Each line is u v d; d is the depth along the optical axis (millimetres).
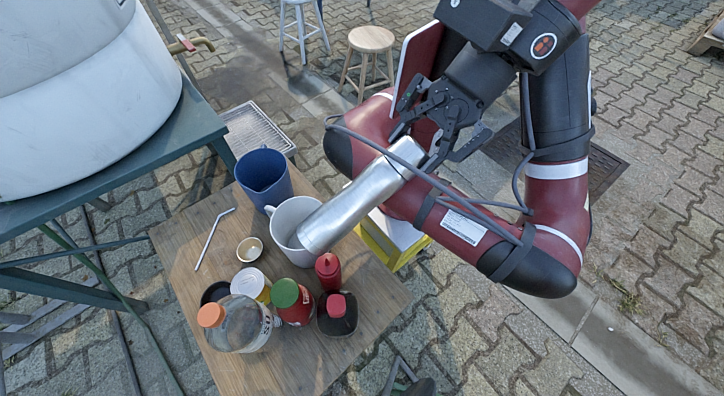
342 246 741
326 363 586
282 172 796
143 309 1108
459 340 1081
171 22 2599
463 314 1138
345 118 550
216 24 2590
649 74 2174
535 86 403
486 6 208
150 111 690
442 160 363
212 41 2403
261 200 682
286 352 597
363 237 1101
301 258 613
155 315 1123
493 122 1827
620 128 1803
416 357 1047
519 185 1527
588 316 1142
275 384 564
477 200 389
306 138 1719
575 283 358
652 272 1251
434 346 1068
